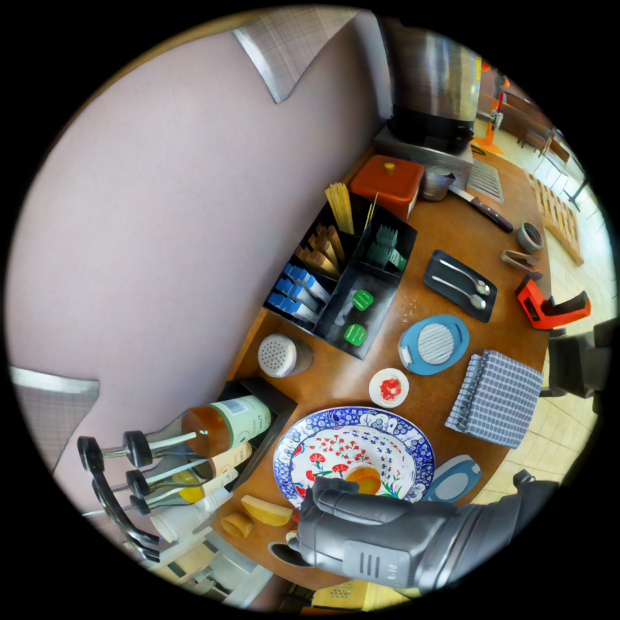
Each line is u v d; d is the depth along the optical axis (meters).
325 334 0.322
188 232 0.150
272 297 0.267
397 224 0.298
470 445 0.181
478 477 0.126
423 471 0.174
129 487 0.061
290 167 0.215
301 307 0.265
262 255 0.265
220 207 0.167
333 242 0.291
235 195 0.175
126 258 0.102
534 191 0.653
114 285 0.099
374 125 0.324
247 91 0.090
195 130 0.089
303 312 0.272
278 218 0.254
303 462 0.262
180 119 0.070
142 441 0.086
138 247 0.109
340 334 0.325
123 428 0.123
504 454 0.133
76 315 0.066
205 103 0.074
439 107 0.151
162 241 0.129
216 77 0.055
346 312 0.332
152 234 0.117
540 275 0.167
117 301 0.106
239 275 0.243
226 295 0.238
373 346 0.303
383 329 0.305
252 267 0.258
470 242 0.277
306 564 0.154
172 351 0.187
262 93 0.103
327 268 0.280
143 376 0.152
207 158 0.120
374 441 0.244
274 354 0.253
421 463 0.182
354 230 0.372
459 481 0.145
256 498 0.272
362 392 0.288
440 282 0.285
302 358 0.277
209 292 0.210
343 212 0.290
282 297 0.265
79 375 0.070
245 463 0.270
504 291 0.228
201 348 0.231
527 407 0.113
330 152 0.262
